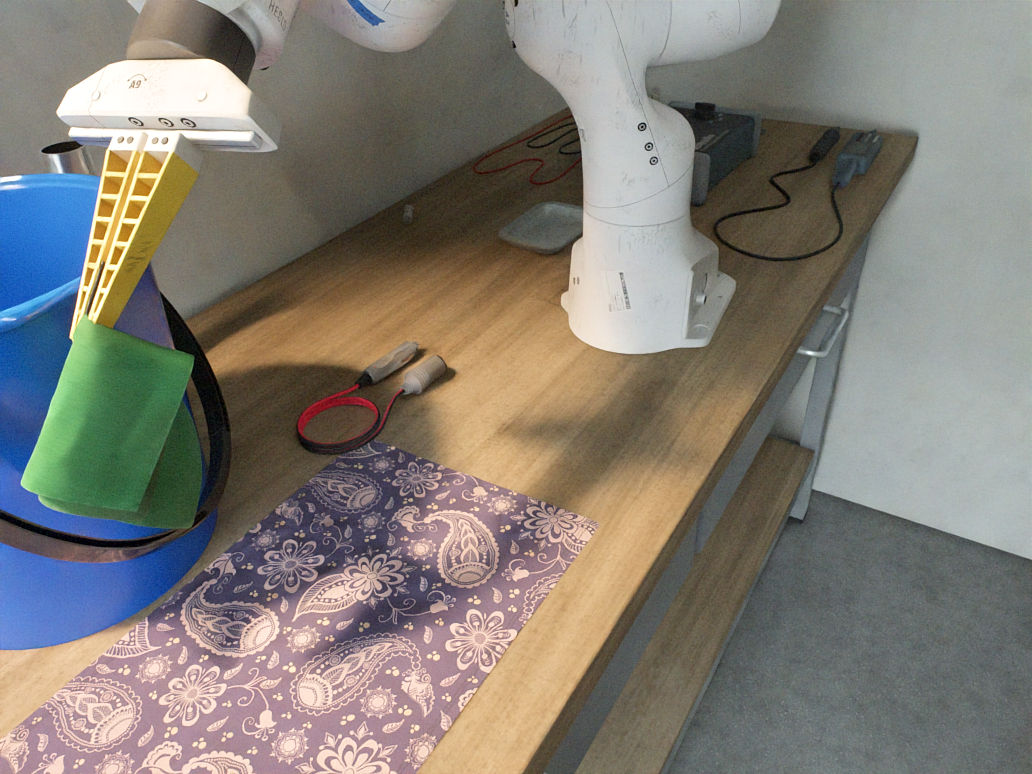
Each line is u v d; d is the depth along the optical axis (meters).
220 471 0.642
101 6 0.802
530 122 1.553
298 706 0.527
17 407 0.470
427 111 1.279
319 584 0.613
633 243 0.797
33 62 0.763
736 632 1.605
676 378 0.815
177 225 0.945
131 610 0.595
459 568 0.618
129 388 0.420
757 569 1.457
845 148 1.254
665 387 0.803
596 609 0.581
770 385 0.830
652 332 0.845
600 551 0.627
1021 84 1.297
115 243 0.414
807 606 1.649
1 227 0.626
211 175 0.967
